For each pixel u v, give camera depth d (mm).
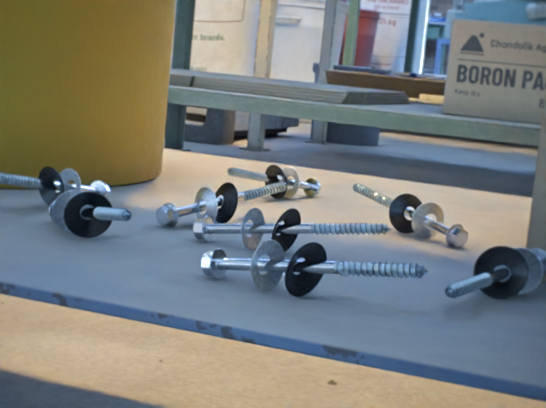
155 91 731
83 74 662
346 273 416
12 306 1205
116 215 470
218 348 1115
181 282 435
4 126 635
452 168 3452
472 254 569
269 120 3925
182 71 2793
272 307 407
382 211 703
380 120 2278
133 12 689
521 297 469
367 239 585
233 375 1027
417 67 9416
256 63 3405
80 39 656
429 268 517
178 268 461
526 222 716
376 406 975
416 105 2781
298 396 982
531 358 368
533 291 485
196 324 379
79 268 443
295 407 950
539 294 480
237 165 901
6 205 584
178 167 845
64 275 427
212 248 515
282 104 2355
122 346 1089
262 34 3390
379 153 3765
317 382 1030
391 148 4046
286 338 367
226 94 2402
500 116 2345
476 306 442
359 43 5496
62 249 479
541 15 9118
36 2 634
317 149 3685
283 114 2356
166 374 1010
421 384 1056
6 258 449
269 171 715
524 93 2322
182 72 2686
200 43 3826
